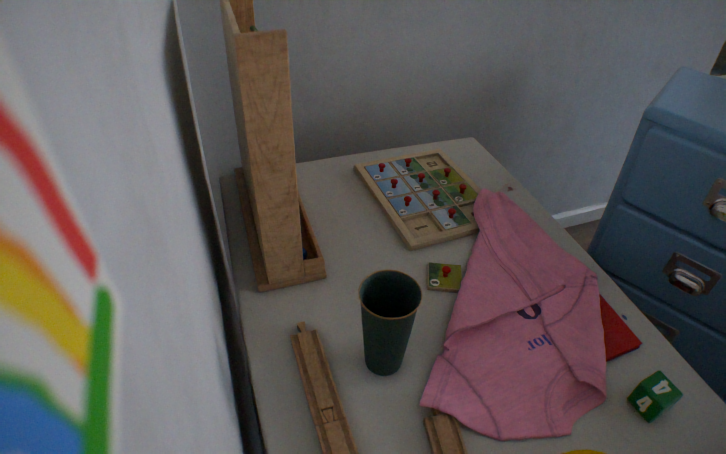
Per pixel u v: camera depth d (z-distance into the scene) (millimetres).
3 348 78
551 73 1203
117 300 161
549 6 1068
